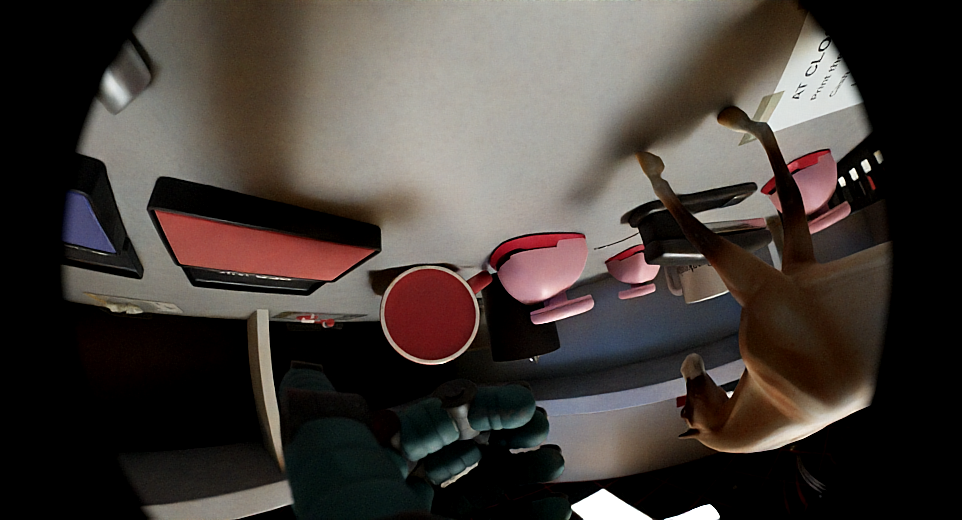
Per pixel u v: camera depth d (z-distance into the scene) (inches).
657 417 92.99
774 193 4.87
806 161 3.06
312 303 10.79
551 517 1.99
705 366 12.47
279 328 15.28
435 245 6.48
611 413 105.04
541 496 96.79
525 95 2.38
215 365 10.14
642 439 93.35
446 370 31.09
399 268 7.85
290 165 2.55
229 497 4.36
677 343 18.59
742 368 10.14
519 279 7.16
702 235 2.58
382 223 4.75
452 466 2.41
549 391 20.42
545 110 2.64
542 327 10.05
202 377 9.04
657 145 3.40
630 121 2.84
